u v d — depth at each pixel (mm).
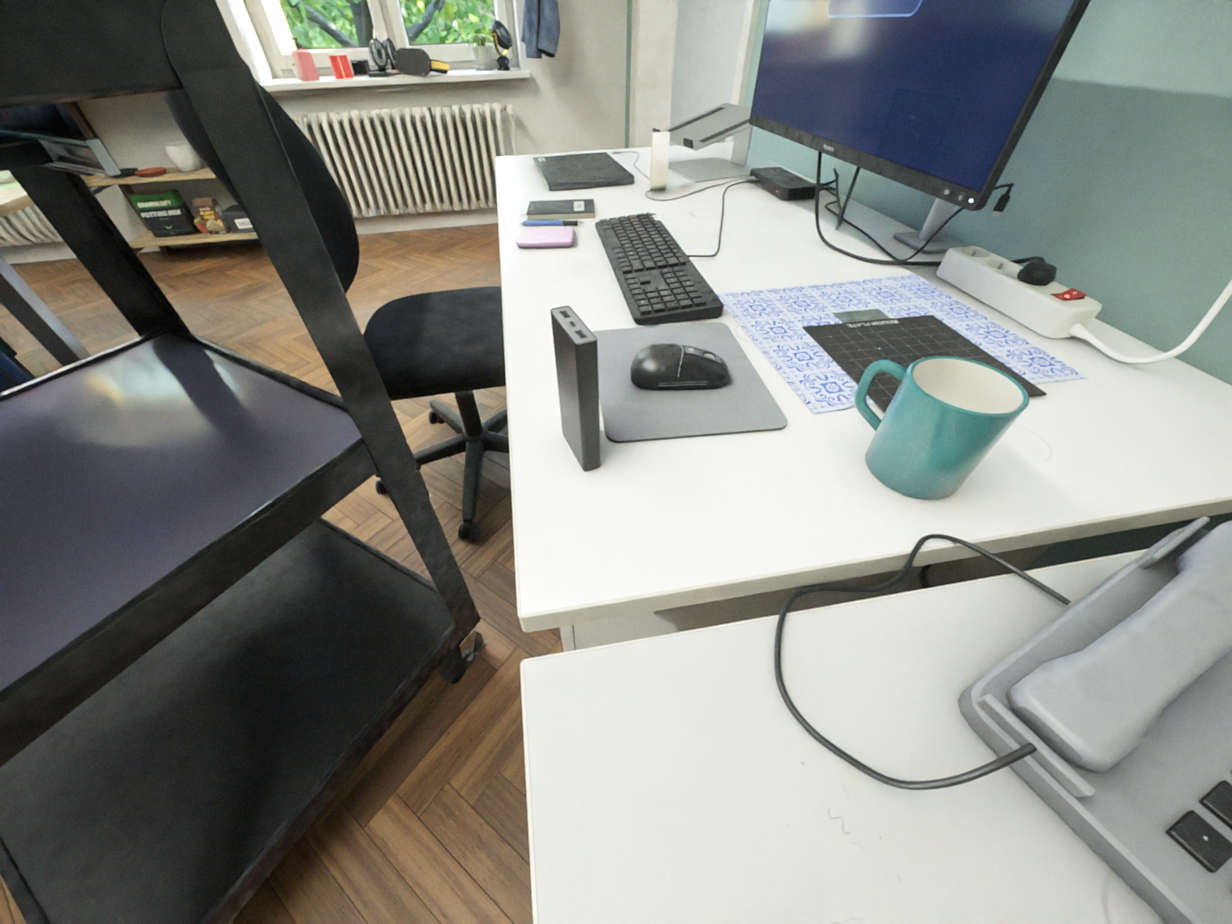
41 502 499
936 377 390
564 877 226
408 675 818
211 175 2574
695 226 918
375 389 531
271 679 825
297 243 407
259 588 961
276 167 374
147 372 688
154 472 529
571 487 414
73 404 632
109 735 764
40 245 2938
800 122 756
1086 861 224
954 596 328
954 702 278
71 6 263
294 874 780
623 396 505
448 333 1116
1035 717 233
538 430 473
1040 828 234
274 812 683
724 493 405
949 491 383
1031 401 487
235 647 870
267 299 2461
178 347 740
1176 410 471
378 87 2678
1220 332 532
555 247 847
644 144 2846
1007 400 356
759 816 241
